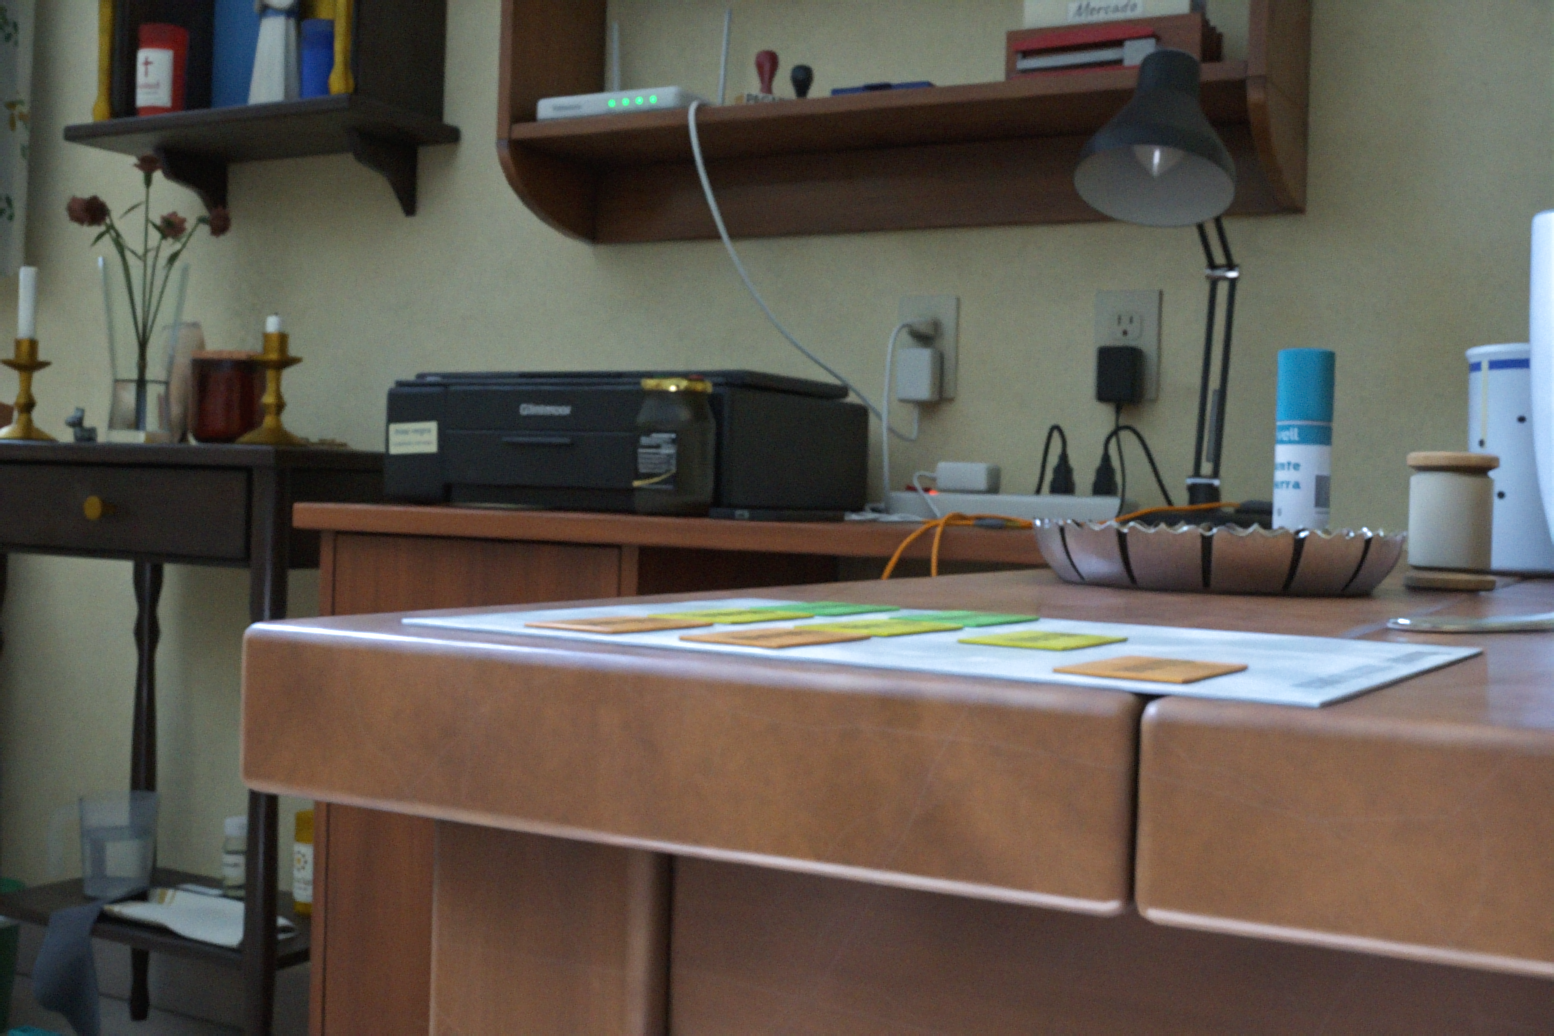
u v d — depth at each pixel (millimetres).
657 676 244
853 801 229
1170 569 477
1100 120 1751
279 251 2361
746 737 237
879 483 1935
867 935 263
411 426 1795
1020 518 1761
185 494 1992
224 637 2406
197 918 2062
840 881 265
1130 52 1626
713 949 275
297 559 1982
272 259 2367
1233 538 469
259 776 280
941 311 1895
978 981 254
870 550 1421
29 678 2597
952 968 256
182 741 2444
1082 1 1716
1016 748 219
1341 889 200
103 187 2526
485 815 258
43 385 2585
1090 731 214
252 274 2384
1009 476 1863
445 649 262
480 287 2198
